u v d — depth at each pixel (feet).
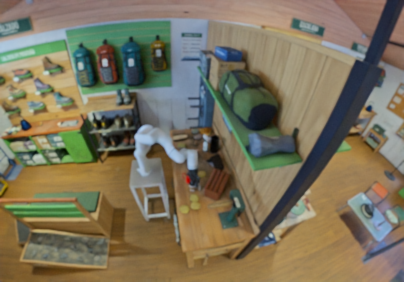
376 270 4.958
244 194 4.694
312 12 7.157
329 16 7.377
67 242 4.966
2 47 4.725
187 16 6.512
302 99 2.292
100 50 6.140
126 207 7.170
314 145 2.147
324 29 7.826
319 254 5.875
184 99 9.229
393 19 0.966
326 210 7.623
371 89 1.446
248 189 4.488
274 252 6.064
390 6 0.936
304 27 7.634
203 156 6.183
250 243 4.478
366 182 9.167
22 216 4.118
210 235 3.981
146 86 8.165
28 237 4.433
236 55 3.553
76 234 5.336
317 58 1.881
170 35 6.854
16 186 6.739
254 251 6.110
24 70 5.558
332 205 7.854
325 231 6.712
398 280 4.416
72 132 7.301
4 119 6.714
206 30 7.097
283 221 4.023
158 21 6.331
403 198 7.972
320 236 6.532
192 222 4.225
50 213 4.319
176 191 4.941
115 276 4.837
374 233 5.304
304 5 6.872
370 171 10.011
